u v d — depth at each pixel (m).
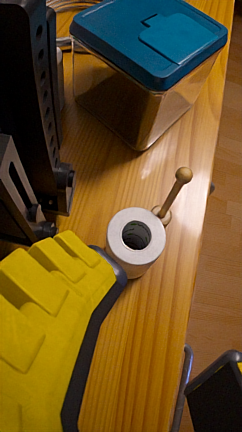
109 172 0.318
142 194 0.318
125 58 0.235
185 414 0.899
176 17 0.271
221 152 1.455
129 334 0.253
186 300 0.282
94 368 0.229
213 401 0.064
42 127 0.159
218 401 0.063
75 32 0.244
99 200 0.302
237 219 1.326
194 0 0.508
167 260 0.295
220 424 0.055
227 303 1.150
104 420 0.206
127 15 0.259
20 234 0.199
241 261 1.246
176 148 0.354
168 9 0.279
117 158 0.328
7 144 0.117
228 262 1.229
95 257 0.066
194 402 0.068
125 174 0.322
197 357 1.022
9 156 0.121
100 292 0.057
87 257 0.063
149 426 0.214
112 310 0.259
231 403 0.059
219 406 0.061
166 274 0.289
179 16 0.274
